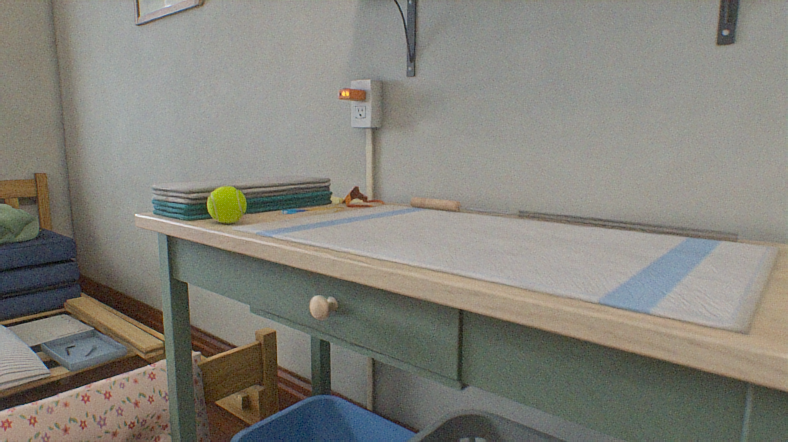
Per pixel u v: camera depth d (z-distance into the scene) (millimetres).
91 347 1769
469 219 937
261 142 1596
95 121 2441
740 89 782
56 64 2684
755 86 770
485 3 1044
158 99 2004
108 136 2361
